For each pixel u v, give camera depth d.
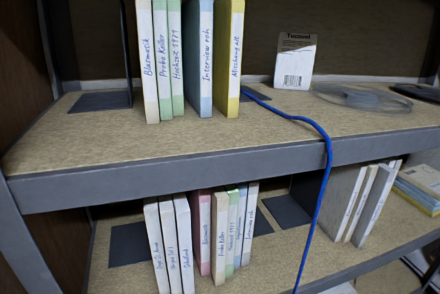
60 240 0.375
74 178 0.182
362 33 0.558
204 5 0.242
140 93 0.403
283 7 0.474
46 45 0.375
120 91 0.405
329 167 0.250
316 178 0.515
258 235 0.496
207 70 0.275
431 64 0.670
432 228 0.516
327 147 0.246
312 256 0.453
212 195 0.331
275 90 0.457
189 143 0.232
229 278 0.408
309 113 0.333
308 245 0.305
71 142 0.226
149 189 0.208
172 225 0.297
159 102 0.277
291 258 0.449
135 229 0.498
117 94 0.386
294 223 0.531
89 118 0.287
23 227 0.182
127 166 0.193
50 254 0.328
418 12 0.581
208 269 0.406
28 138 0.232
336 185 0.463
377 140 0.276
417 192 0.589
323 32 0.526
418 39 0.623
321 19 0.510
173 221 0.295
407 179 0.615
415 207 0.587
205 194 0.329
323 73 0.576
